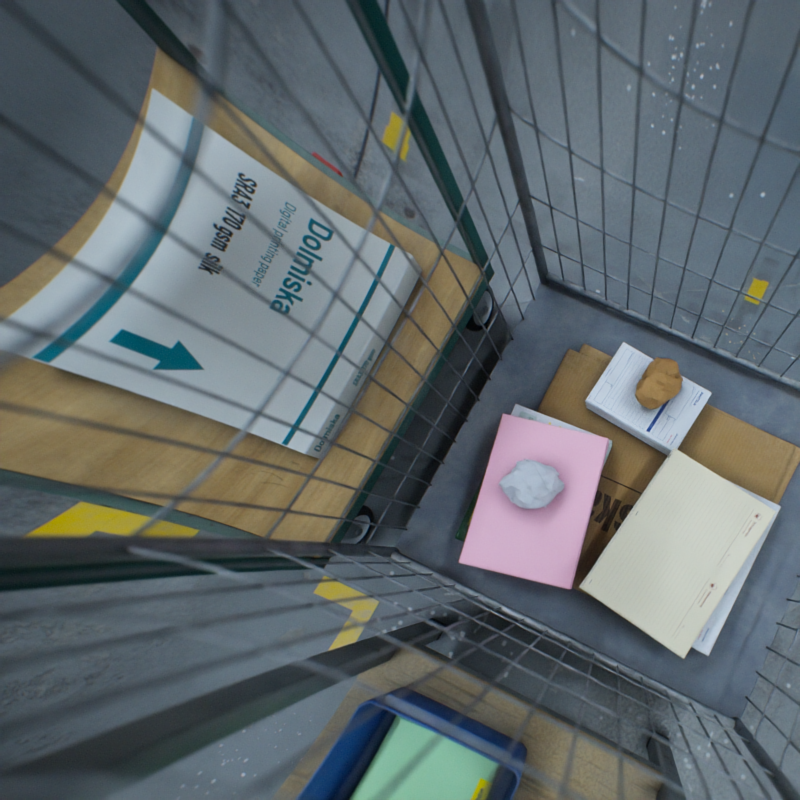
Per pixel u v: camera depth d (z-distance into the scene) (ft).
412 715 2.302
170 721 1.594
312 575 3.460
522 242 3.839
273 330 2.763
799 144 3.909
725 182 3.890
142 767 1.557
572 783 2.568
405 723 2.548
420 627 3.080
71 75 3.892
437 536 2.836
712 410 2.888
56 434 2.808
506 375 2.984
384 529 3.505
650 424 2.740
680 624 2.450
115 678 3.392
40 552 1.386
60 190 3.810
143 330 2.749
